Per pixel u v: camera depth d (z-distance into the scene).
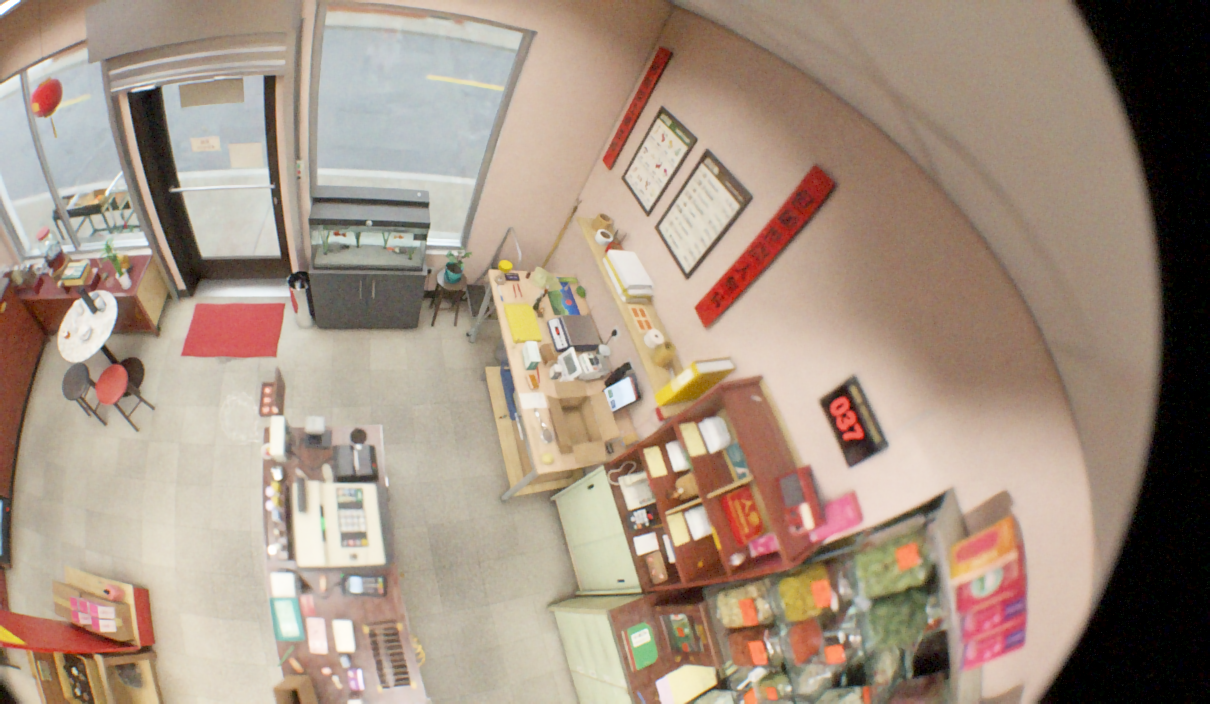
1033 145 0.089
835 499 1.025
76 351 1.313
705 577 1.367
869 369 1.007
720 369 1.558
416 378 2.968
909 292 0.859
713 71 1.581
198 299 2.622
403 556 2.141
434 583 2.094
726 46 1.466
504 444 2.696
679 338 1.961
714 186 1.684
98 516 1.301
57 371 1.596
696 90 1.714
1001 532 0.320
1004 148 0.150
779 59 1.209
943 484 0.669
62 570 0.851
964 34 0.088
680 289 1.952
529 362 2.250
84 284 1.598
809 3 0.319
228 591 1.545
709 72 1.607
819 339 1.212
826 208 1.151
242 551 1.748
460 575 2.179
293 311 2.925
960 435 0.644
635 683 1.292
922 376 0.808
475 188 2.749
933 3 0.093
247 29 1.173
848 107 0.973
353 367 2.835
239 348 2.545
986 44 0.071
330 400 2.611
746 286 1.531
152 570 1.345
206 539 1.676
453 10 1.597
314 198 2.162
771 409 1.402
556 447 2.062
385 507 1.428
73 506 1.197
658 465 1.777
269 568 1.150
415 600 1.985
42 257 1.520
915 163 0.772
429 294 3.453
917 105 0.332
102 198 1.808
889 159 0.866
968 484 0.577
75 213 1.667
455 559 2.237
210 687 1.055
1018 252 0.304
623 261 2.150
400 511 2.320
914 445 0.806
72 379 1.387
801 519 1.018
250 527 1.865
